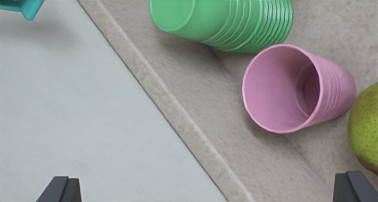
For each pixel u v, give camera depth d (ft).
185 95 1.584
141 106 1.559
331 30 1.638
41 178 1.174
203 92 1.650
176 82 1.610
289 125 1.536
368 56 1.572
